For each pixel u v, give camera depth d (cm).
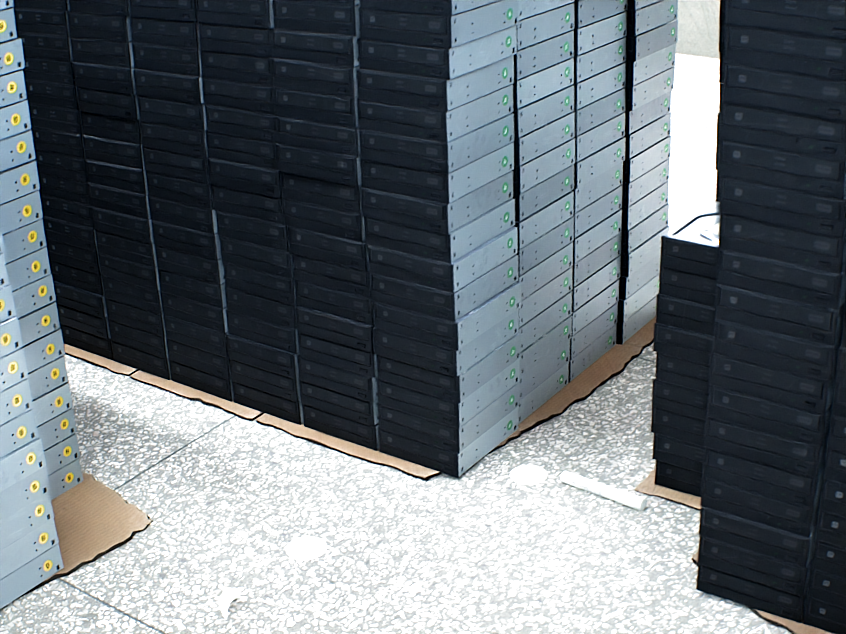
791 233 134.0
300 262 189.2
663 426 177.8
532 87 180.8
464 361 180.1
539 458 192.2
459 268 173.9
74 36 200.8
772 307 138.4
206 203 196.4
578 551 169.7
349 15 166.6
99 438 202.5
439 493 184.5
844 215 129.4
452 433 183.9
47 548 165.0
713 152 327.4
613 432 198.3
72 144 210.9
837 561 145.3
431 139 166.4
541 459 191.9
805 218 132.2
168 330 213.4
